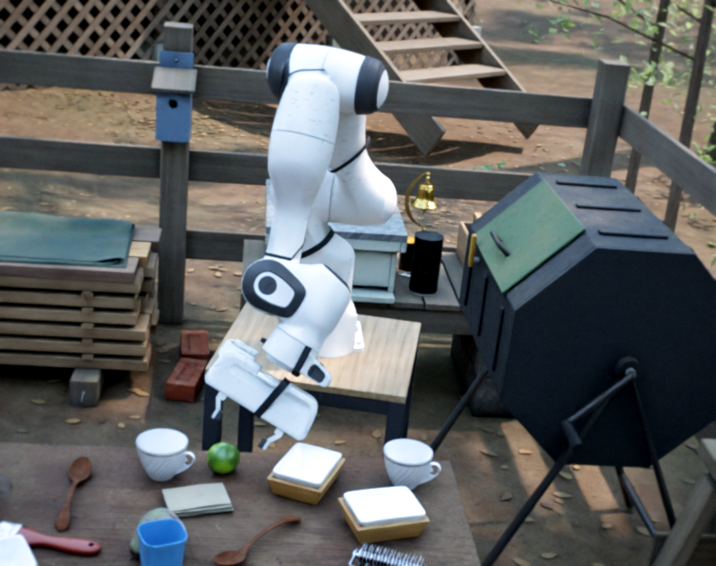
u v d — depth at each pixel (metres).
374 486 1.934
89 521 1.754
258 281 1.865
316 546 1.752
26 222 3.919
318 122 1.863
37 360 3.735
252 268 1.878
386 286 3.719
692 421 2.596
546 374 2.513
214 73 4.125
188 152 4.179
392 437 2.239
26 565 1.573
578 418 2.480
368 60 1.947
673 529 2.303
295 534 1.776
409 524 1.771
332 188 2.211
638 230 2.548
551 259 2.507
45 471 1.876
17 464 1.888
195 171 4.265
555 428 2.571
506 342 2.503
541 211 2.713
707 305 2.480
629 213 2.671
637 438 2.601
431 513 1.872
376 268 3.691
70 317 3.684
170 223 4.233
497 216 2.878
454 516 1.871
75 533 1.721
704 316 2.490
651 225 2.596
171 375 3.837
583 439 2.589
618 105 4.204
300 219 1.979
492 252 2.732
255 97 4.173
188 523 1.776
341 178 2.169
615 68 4.147
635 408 2.568
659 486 2.608
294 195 1.932
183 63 3.984
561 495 3.471
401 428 2.229
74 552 1.665
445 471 2.006
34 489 1.822
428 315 3.745
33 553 1.664
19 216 3.932
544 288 2.429
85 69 4.078
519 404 2.537
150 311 3.882
